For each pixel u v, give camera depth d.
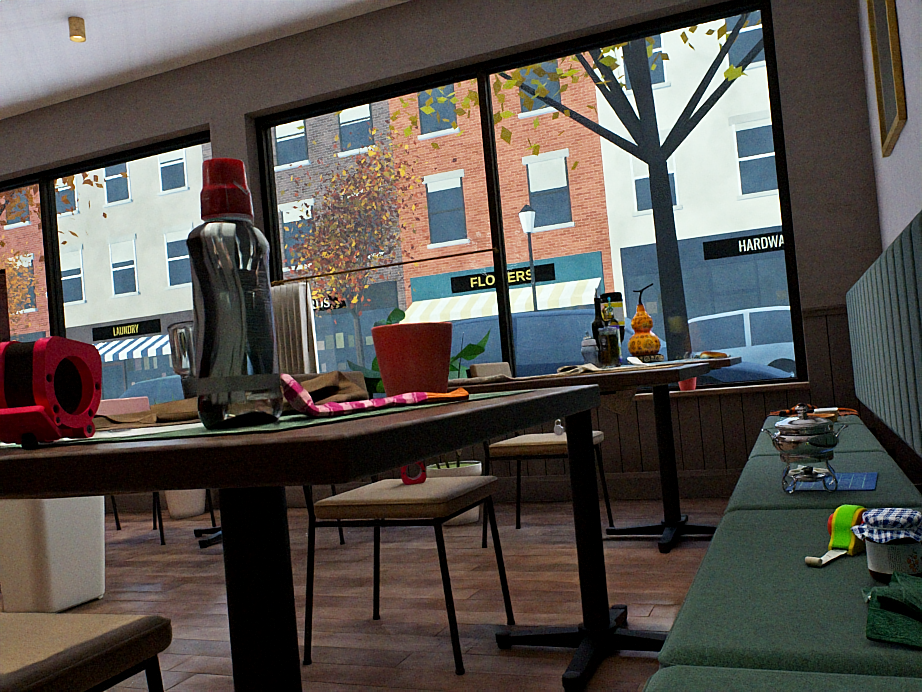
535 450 3.482
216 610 2.948
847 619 0.920
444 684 2.042
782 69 4.209
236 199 0.675
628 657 2.115
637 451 4.524
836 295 4.126
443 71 5.078
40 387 0.640
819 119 4.145
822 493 1.703
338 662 2.275
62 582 3.116
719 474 4.343
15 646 1.110
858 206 4.082
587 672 1.964
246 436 0.539
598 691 1.913
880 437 3.572
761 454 2.431
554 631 2.215
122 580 3.596
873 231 4.057
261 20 5.111
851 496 1.642
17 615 1.281
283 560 0.877
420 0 4.997
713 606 1.010
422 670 2.154
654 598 2.612
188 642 2.590
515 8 4.762
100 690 1.109
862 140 4.071
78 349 0.684
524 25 4.743
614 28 4.654
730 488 4.321
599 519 2.164
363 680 2.120
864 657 0.812
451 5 4.918
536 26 4.715
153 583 3.480
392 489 2.370
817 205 4.154
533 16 4.721
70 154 6.131
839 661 0.813
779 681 0.766
